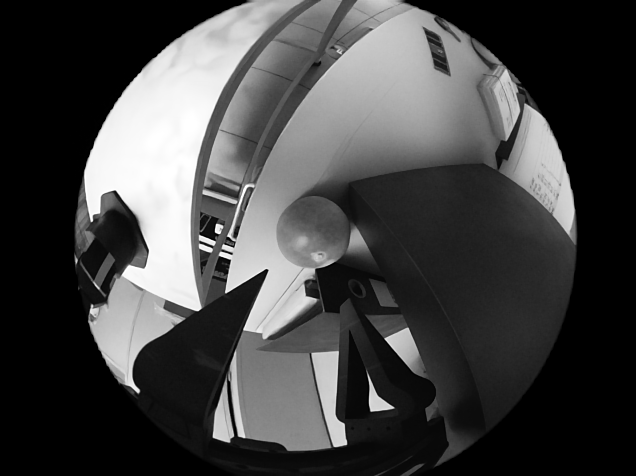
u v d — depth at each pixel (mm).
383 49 54
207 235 849
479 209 75
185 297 287
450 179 113
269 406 411
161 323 639
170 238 183
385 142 121
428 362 58
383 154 128
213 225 939
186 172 135
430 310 56
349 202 153
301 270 207
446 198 93
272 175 124
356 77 77
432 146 125
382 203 105
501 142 109
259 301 240
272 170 121
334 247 117
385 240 96
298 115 96
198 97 80
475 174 115
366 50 56
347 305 90
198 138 115
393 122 108
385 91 87
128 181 89
